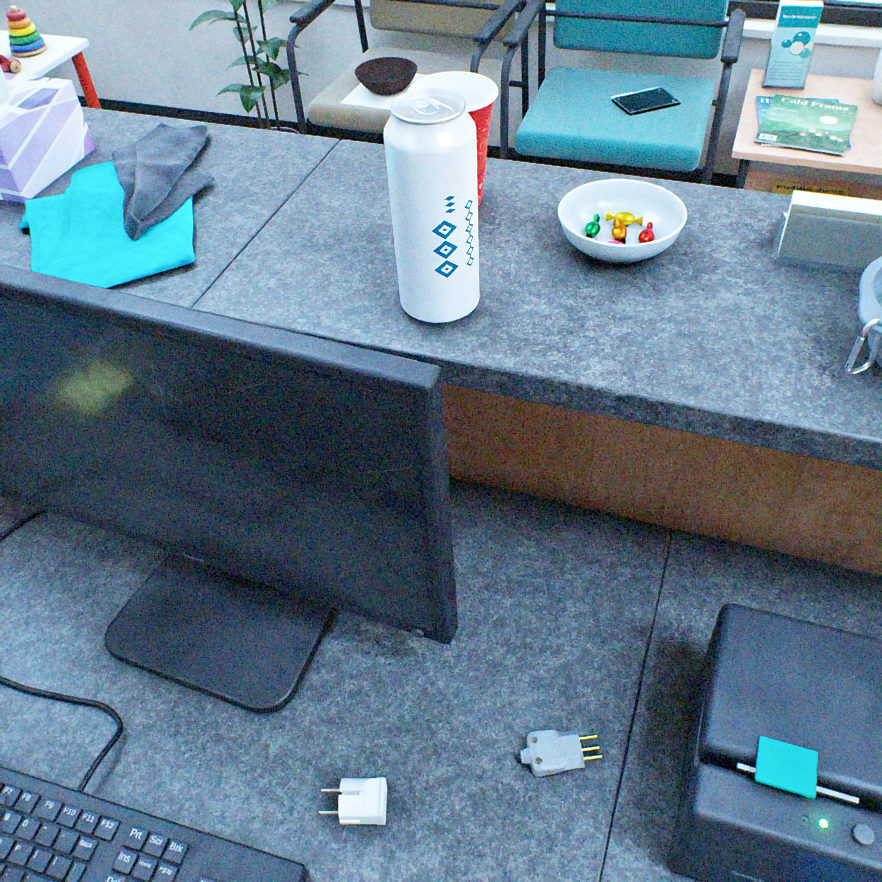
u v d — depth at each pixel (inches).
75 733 32.27
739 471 34.25
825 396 24.56
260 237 31.78
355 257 30.58
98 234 32.13
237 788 30.53
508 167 34.63
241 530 29.71
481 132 30.10
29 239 32.40
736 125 103.64
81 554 38.23
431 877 28.18
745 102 90.63
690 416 24.86
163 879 27.61
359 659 33.93
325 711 32.45
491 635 34.43
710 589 35.49
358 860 28.65
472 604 35.49
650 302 27.99
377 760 31.02
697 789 24.92
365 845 28.98
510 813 29.50
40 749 31.89
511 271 29.56
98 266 30.00
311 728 32.00
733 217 31.31
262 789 30.47
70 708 33.00
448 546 26.40
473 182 24.72
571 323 27.41
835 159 81.47
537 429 36.40
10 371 28.33
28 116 33.57
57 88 34.82
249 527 29.35
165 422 26.83
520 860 28.42
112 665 34.23
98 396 27.29
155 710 32.79
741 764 25.14
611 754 30.80
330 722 32.13
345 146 36.51
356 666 33.72
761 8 96.23
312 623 34.59
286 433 24.75
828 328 26.67
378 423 22.83
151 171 33.00
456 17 100.14
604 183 30.85
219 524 30.02
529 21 87.84
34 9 125.28
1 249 32.00
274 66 106.14
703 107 90.34
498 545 37.56
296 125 123.99
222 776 30.86
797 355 25.85
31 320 25.80
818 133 84.37
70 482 32.23
